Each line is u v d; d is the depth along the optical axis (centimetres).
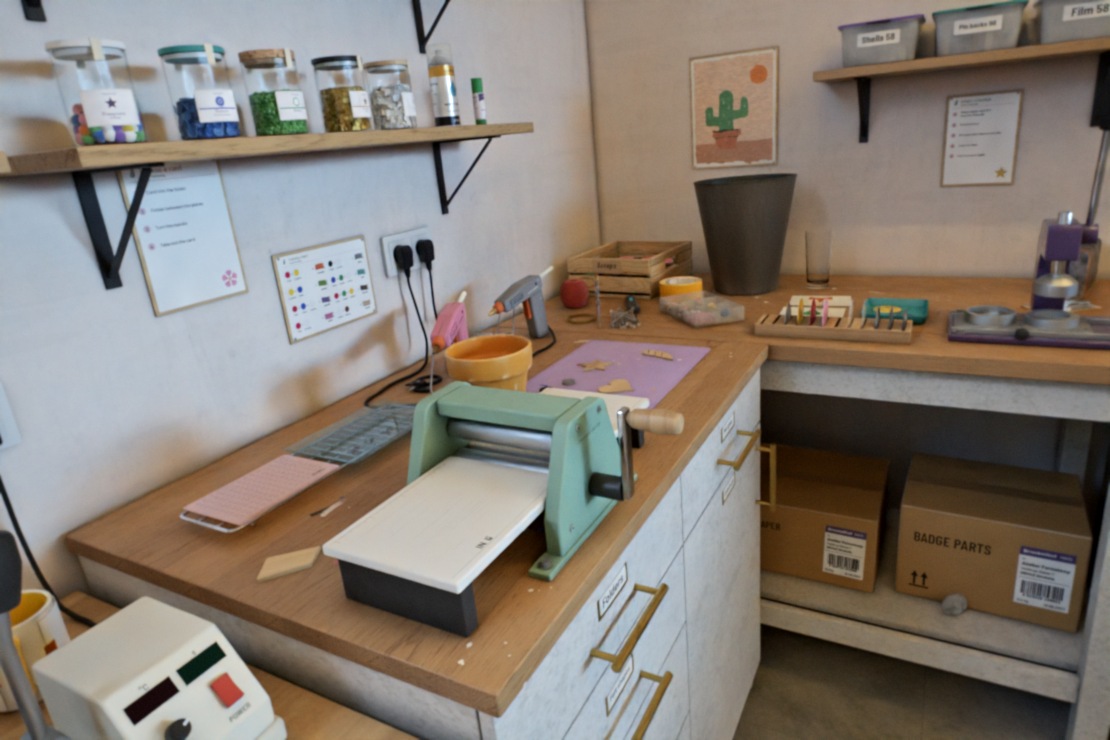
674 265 199.6
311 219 125.0
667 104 206.0
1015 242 175.1
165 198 101.0
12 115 84.3
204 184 106.1
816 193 194.0
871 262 192.7
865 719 157.5
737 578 139.4
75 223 91.2
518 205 184.7
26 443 88.2
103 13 92.4
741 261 179.1
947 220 180.8
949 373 132.2
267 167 116.2
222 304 110.8
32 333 87.8
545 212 197.4
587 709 78.8
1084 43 142.0
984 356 124.8
